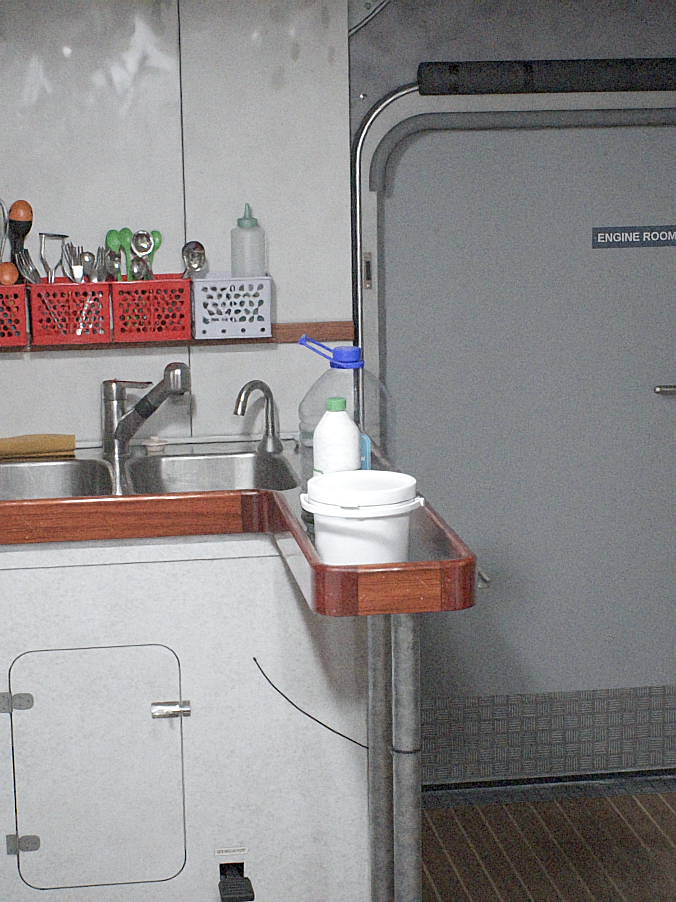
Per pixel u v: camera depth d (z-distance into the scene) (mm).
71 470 4529
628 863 4636
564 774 5103
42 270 4586
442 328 4849
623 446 4968
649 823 4868
